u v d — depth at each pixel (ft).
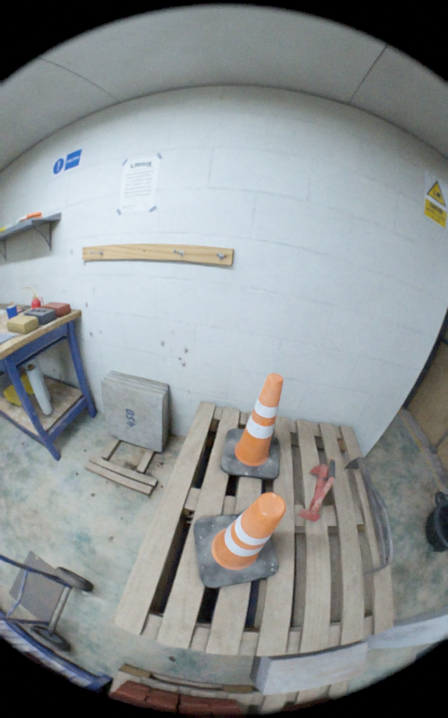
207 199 2.513
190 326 3.538
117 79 0.843
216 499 2.383
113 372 4.240
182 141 2.045
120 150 2.128
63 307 3.259
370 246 2.400
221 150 2.089
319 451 3.781
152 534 1.828
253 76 1.080
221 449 3.139
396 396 3.480
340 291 2.834
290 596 1.246
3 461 2.851
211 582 1.378
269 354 3.545
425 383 5.857
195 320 3.471
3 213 2.671
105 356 4.188
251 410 4.197
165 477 3.888
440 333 5.133
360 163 1.783
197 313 3.406
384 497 3.498
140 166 2.294
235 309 3.273
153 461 4.182
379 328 2.956
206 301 3.285
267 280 2.974
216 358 3.752
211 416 3.767
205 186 2.414
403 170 1.585
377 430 3.969
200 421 3.621
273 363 3.614
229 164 2.198
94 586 1.600
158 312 3.505
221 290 3.162
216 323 3.438
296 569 1.818
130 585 1.211
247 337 3.466
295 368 3.588
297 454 3.702
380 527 1.626
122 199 2.600
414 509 2.986
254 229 2.643
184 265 3.054
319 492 2.265
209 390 4.123
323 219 2.384
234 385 3.967
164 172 2.342
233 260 2.912
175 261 3.041
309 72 0.745
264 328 3.343
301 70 0.747
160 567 1.489
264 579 1.716
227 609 1.132
